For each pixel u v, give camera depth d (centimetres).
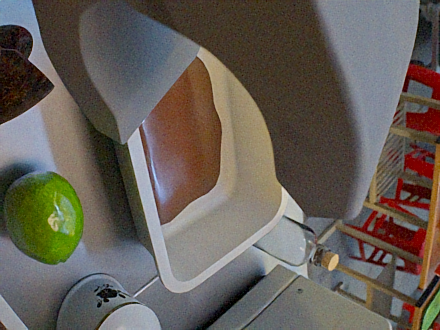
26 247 25.5
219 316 47.6
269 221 39.4
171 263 35.6
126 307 31.1
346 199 12.9
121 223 34.8
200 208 40.2
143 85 15.8
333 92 9.3
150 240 30.4
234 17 9.0
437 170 132.9
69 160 30.1
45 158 28.8
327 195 13.1
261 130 37.5
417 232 244.9
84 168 31.1
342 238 268.0
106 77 13.9
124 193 34.2
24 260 29.7
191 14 9.4
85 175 31.3
